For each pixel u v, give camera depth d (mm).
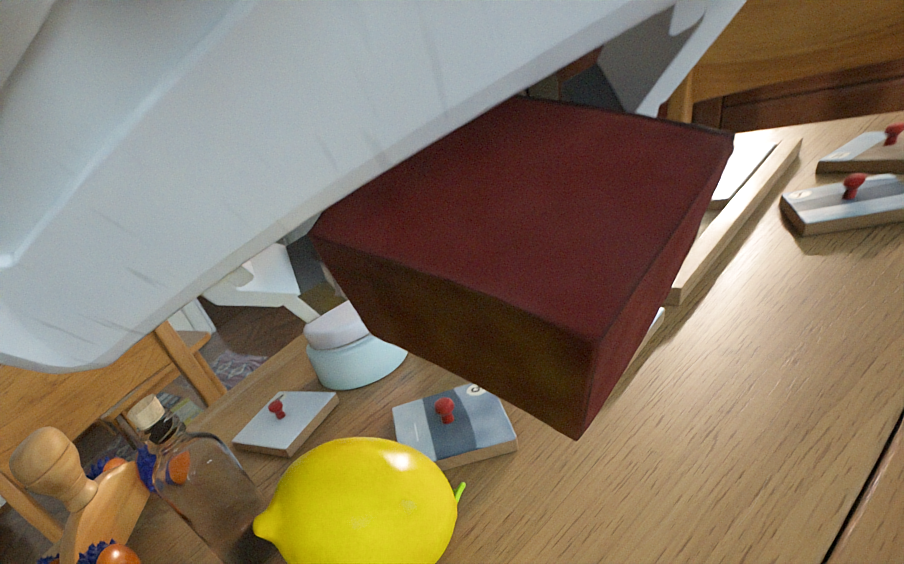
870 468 127
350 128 61
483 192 79
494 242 78
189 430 395
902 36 333
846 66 381
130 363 638
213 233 77
